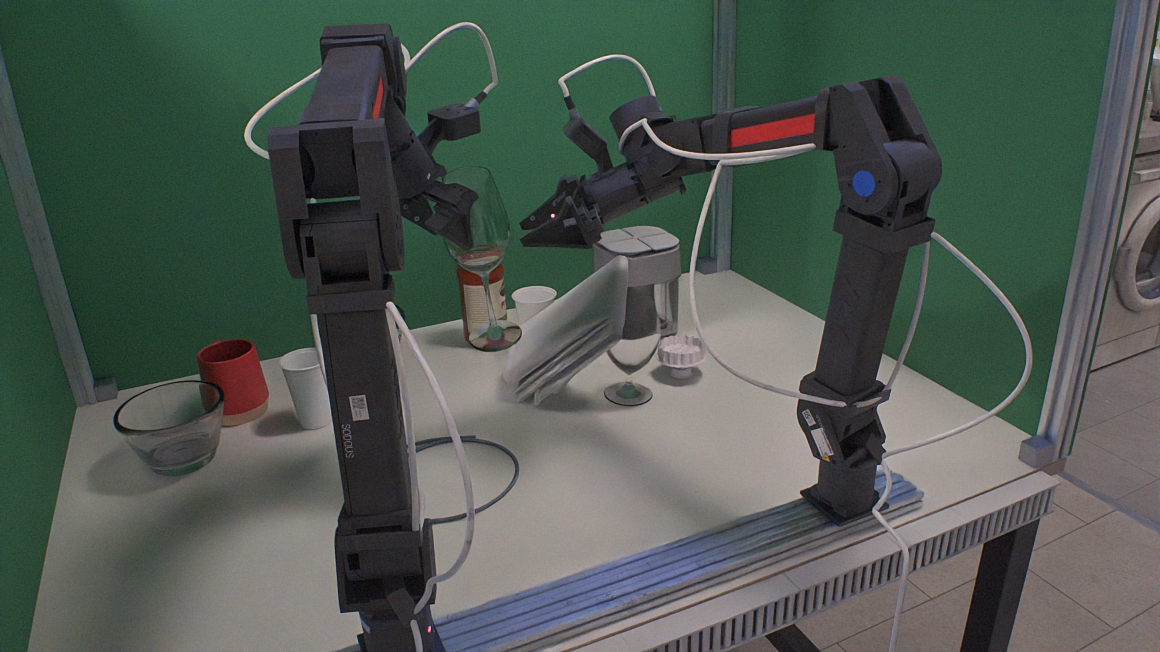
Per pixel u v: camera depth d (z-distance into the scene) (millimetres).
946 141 1102
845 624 1980
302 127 617
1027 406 1067
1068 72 915
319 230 630
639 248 1315
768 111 827
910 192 745
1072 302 943
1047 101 949
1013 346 1069
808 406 890
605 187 994
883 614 2002
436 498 1006
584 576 841
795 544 878
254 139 1248
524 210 1473
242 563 906
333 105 646
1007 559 1075
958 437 1077
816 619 2001
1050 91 942
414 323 1464
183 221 1247
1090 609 1966
